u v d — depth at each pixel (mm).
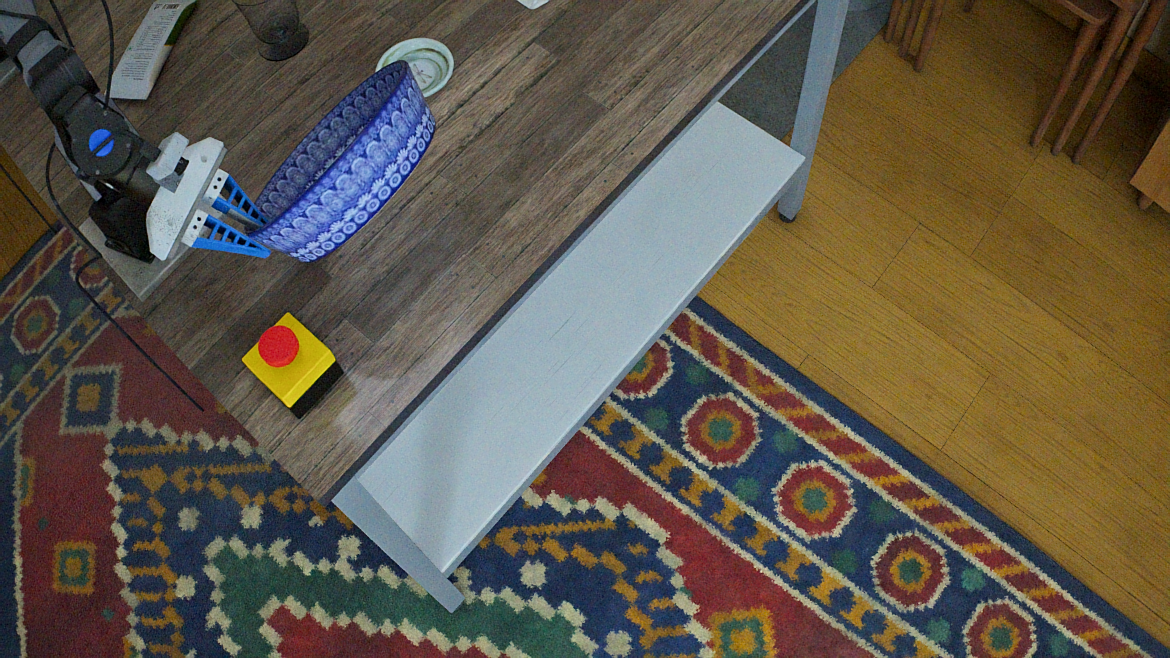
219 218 1050
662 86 1124
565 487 1669
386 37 1177
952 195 1920
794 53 2092
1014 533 1595
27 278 1903
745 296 1830
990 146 1975
